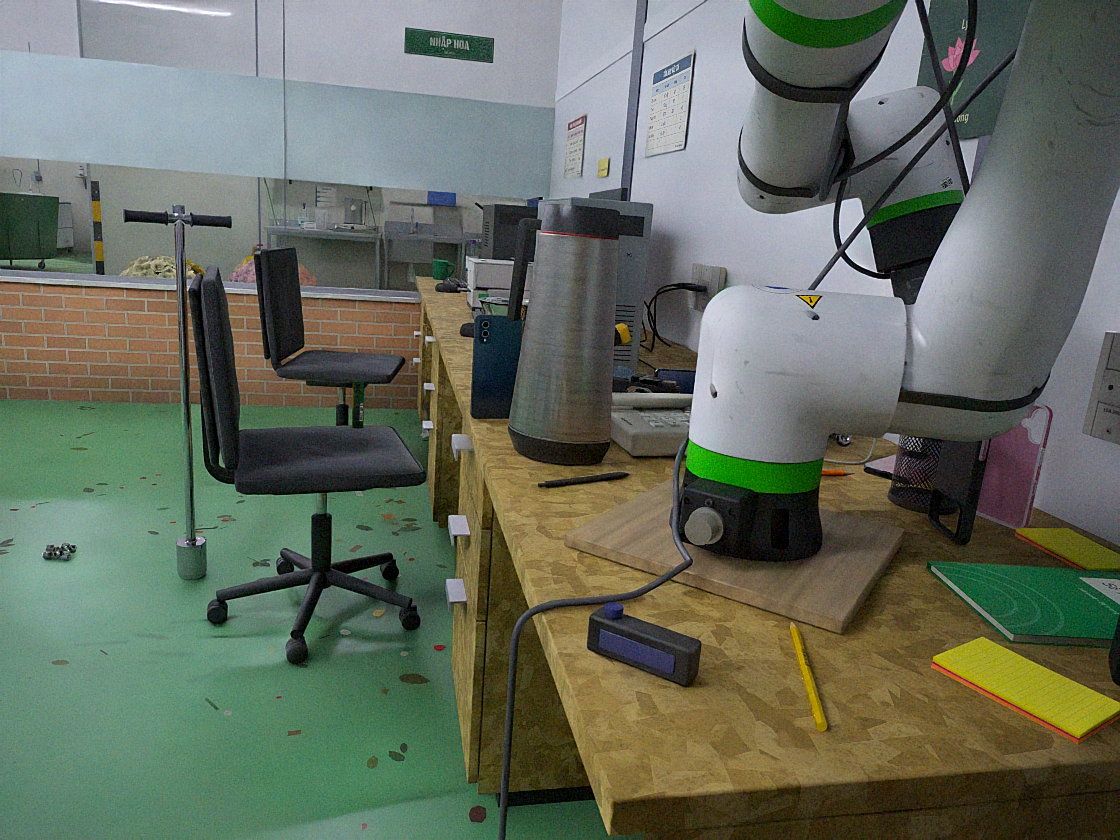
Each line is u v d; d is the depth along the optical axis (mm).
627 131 2890
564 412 1040
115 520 2656
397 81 8072
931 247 858
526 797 1492
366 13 7866
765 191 875
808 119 726
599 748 491
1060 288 618
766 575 727
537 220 1093
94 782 1473
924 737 527
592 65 3429
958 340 671
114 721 1647
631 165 2833
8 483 2914
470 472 1522
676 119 2390
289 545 2562
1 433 3491
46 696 1711
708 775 474
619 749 491
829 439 1317
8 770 1487
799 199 888
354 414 2218
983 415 708
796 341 722
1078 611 714
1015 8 1091
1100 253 960
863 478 1109
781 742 510
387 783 1527
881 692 576
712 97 2143
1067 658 646
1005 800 509
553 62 8323
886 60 1387
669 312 2434
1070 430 997
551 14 8206
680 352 2165
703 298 2054
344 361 3302
